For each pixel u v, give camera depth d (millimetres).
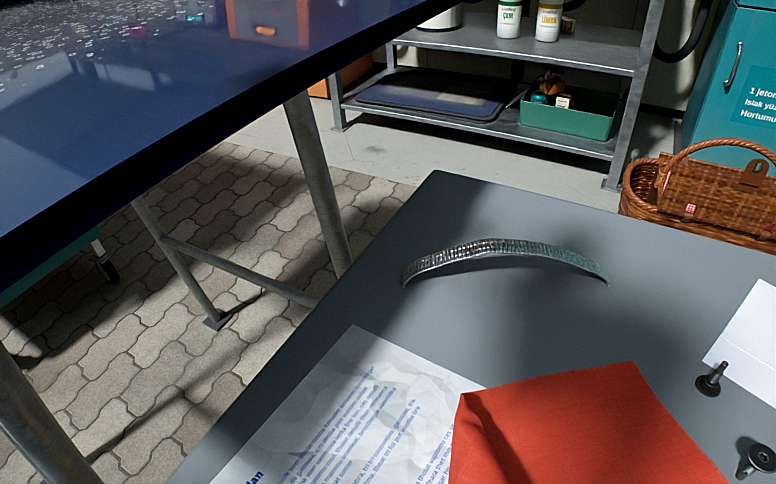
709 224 1057
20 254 144
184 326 1167
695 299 333
